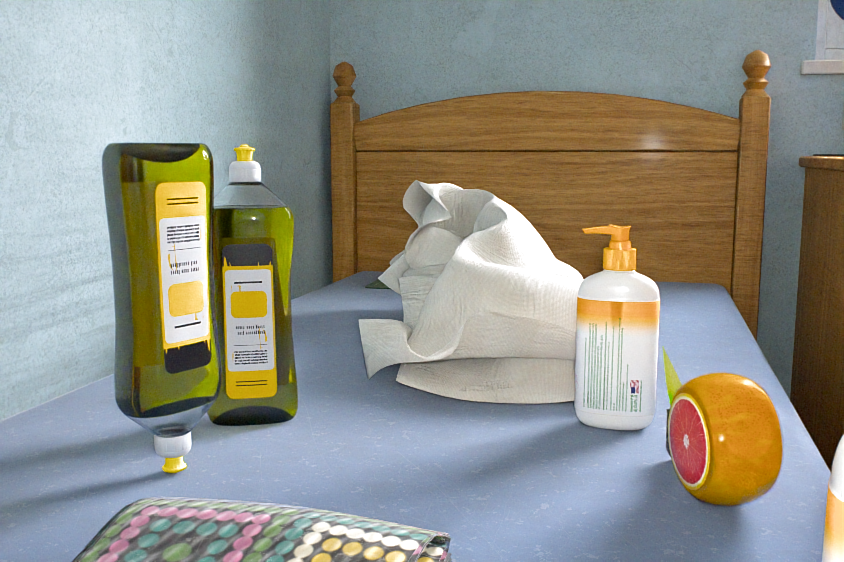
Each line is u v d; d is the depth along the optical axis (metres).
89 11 1.221
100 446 0.830
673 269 1.940
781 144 1.907
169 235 0.700
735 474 0.632
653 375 0.865
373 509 0.683
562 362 1.043
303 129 2.000
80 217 1.221
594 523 0.657
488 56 2.046
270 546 0.526
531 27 2.010
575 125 1.943
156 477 0.750
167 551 0.535
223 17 1.606
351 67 2.068
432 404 0.970
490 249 1.218
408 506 0.689
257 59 1.752
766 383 1.055
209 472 0.763
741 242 1.875
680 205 1.915
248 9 1.704
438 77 2.085
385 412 0.940
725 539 0.628
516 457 0.800
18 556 0.601
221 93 1.610
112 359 1.308
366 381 1.068
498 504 0.693
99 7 1.243
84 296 1.236
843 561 0.361
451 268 1.128
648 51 1.951
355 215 2.112
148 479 0.746
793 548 0.612
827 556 0.373
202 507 0.576
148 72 1.373
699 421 0.657
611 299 0.853
